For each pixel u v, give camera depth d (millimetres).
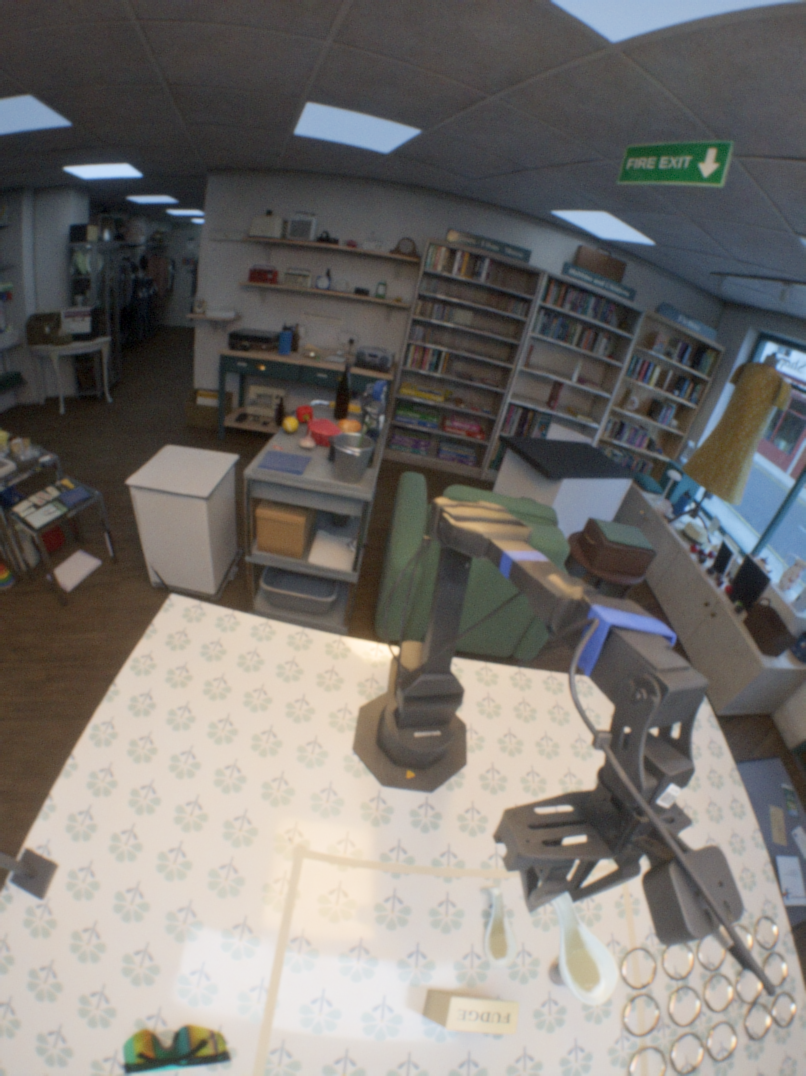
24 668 1282
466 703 769
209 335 3230
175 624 766
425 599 1599
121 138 1439
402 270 2905
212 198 2515
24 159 1399
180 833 457
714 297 2706
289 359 2858
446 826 558
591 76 649
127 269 4397
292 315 3141
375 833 531
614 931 419
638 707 198
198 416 3362
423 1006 325
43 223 2439
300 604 1686
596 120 883
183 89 972
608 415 3211
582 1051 264
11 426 2854
